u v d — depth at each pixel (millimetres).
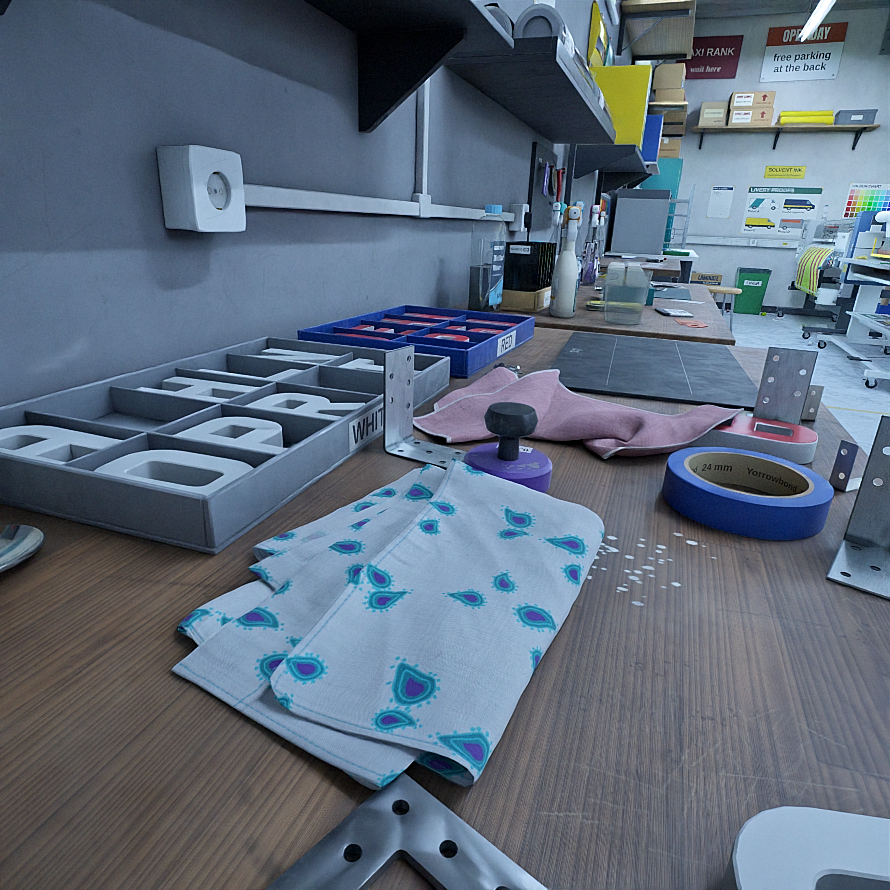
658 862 182
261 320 829
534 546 316
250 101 741
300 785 202
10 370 516
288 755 213
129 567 320
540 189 2252
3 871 172
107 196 577
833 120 7671
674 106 6485
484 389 619
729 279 8955
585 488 440
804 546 371
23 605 286
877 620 302
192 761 209
